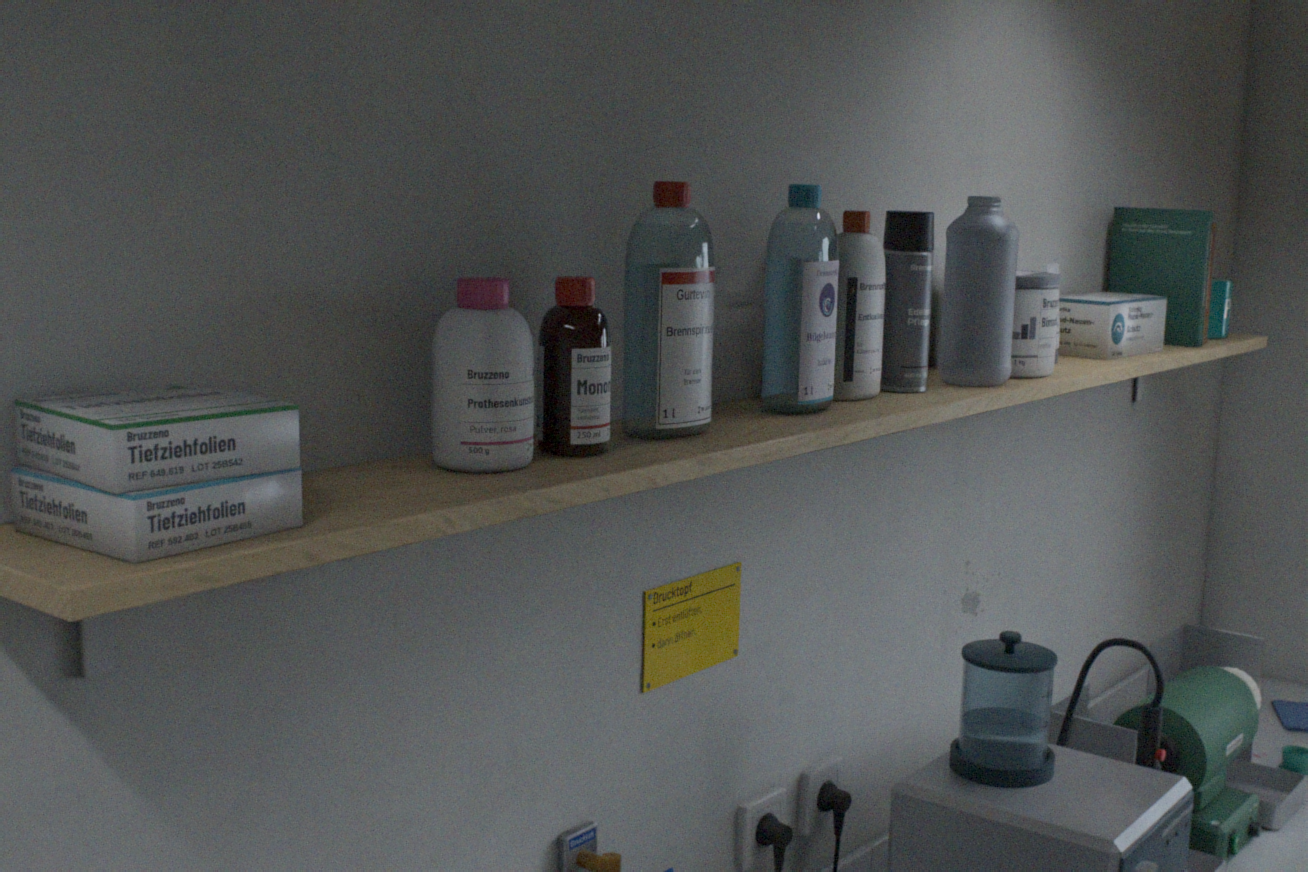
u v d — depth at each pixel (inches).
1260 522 115.78
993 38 79.41
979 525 85.36
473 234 51.55
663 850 65.04
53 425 37.09
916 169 74.70
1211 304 96.50
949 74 76.14
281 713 47.60
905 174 73.91
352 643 49.59
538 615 56.69
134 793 43.63
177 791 44.82
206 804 45.72
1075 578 97.60
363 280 48.01
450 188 50.44
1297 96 110.20
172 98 41.75
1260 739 103.04
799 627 71.47
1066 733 78.50
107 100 40.20
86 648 41.42
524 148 52.95
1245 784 94.46
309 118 45.53
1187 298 91.29
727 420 59.08
